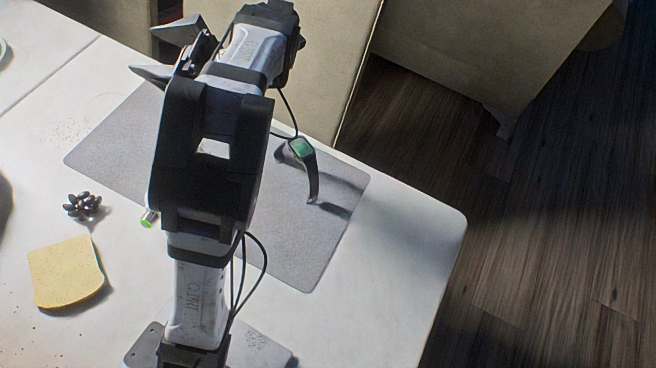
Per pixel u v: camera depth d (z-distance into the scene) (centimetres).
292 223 88.7
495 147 210.8
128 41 140.5
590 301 177.6
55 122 92.5
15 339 71.5
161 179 43.4
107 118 94.6
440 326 163.4
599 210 201.2
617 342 170.6
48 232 80.9
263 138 42.6
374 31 109.0
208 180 43.7
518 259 182.3
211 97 44.6
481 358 159.7
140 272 79.7
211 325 56.4
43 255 77.3
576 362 164.2
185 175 43.6
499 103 202.6
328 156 98.1
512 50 181.3
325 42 114.6
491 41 182.4
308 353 77.1
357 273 85.8
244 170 43.1
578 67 249.7
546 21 166.1
